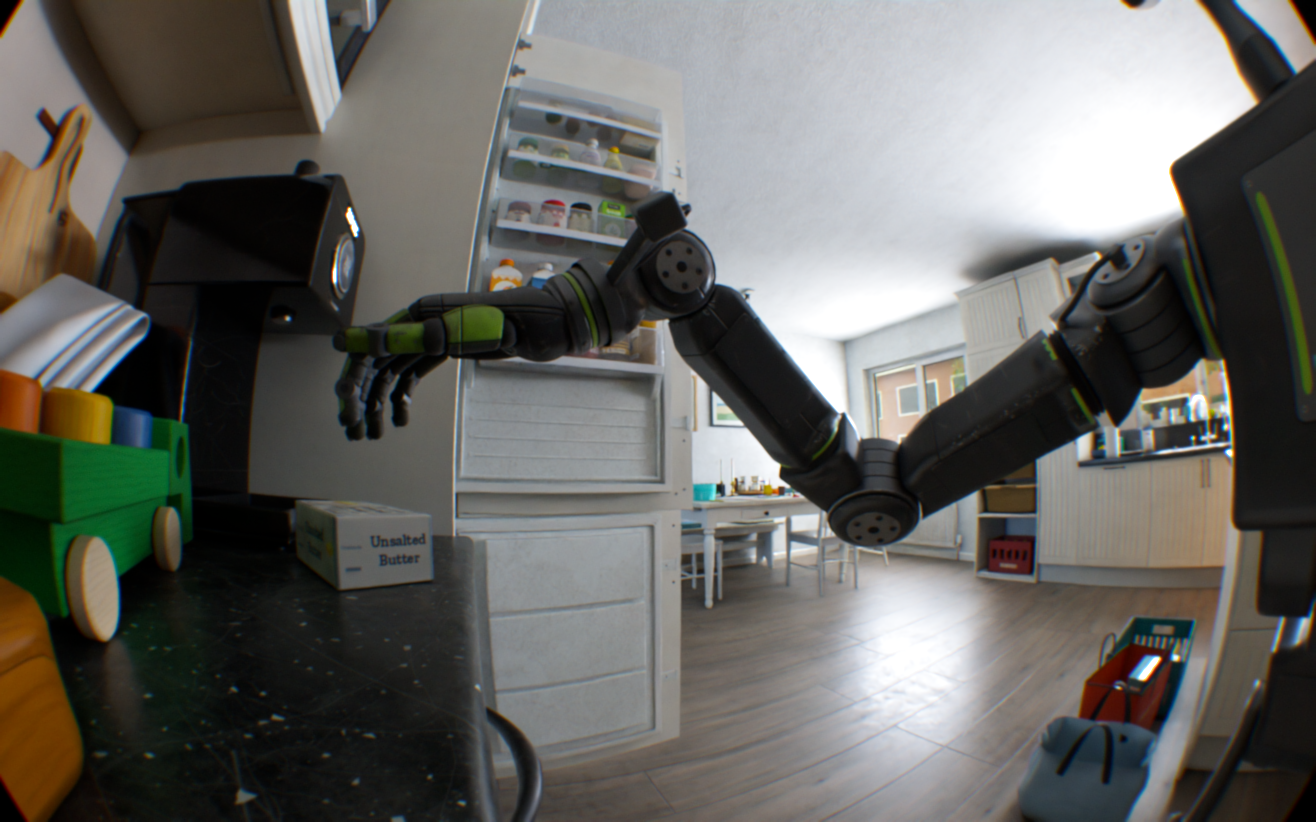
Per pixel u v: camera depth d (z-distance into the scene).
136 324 0.185
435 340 0.252
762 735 1.369
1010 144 1.677
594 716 0.985
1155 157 1.251
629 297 0.311
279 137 0.389
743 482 3.965
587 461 1.070
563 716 0.946
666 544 1.237
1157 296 0.179
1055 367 0.262
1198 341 0.167
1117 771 0.411
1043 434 0.288
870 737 1.240
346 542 0.200
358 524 0.207
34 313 0.091
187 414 0.232
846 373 5.526
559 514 1.096
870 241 2.977
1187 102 0.761
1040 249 2.661
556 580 0.995
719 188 2.471
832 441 0.382
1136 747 0.463
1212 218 0.112
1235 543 0.472
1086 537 2.218
